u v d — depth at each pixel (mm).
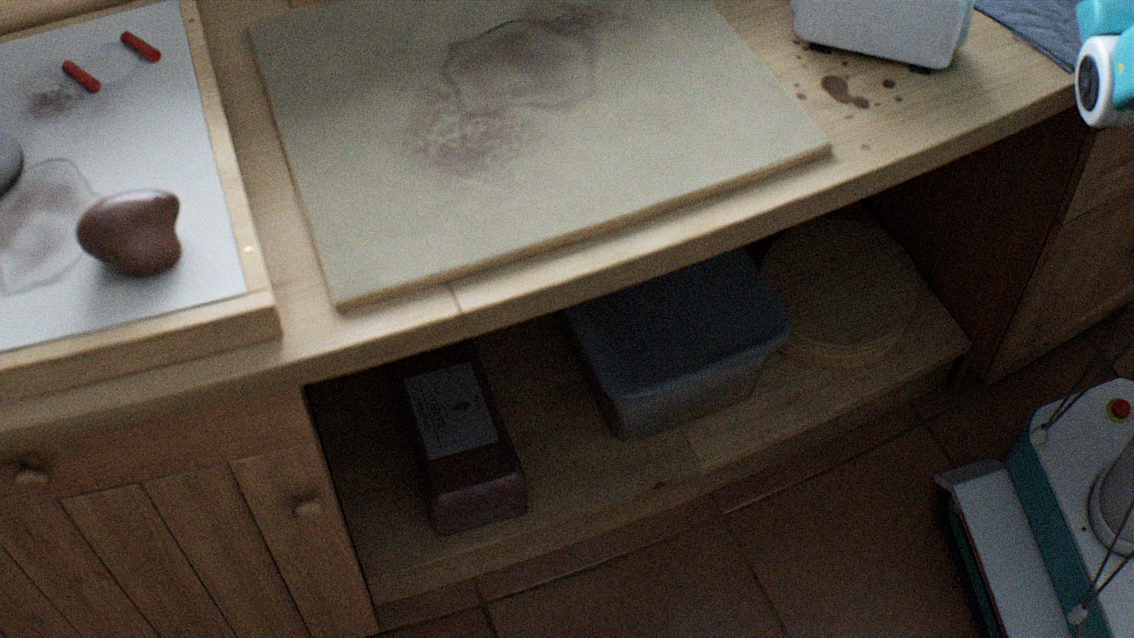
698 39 1180
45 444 899
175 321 908
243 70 1253
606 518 1550
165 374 915
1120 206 1366
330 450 1618
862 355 1578
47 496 1020
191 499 1079
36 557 1082
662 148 1053
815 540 1495
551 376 1684
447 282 971
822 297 1653
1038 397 1605
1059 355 1663
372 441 1624
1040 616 1165
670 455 1529
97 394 902
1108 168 1289
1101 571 1019
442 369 1583
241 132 1167
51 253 983
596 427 1592
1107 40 933
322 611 1305
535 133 1094
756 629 1390
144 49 1205
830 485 1572
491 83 1164
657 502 1570
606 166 1044
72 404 894
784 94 1090
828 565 1453
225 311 912
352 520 1510
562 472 1535
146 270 930
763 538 1519
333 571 1244
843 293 1651
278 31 1283
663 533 1561
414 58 1214
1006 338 1486
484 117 1123
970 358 1593
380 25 1269
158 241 936
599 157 1055
